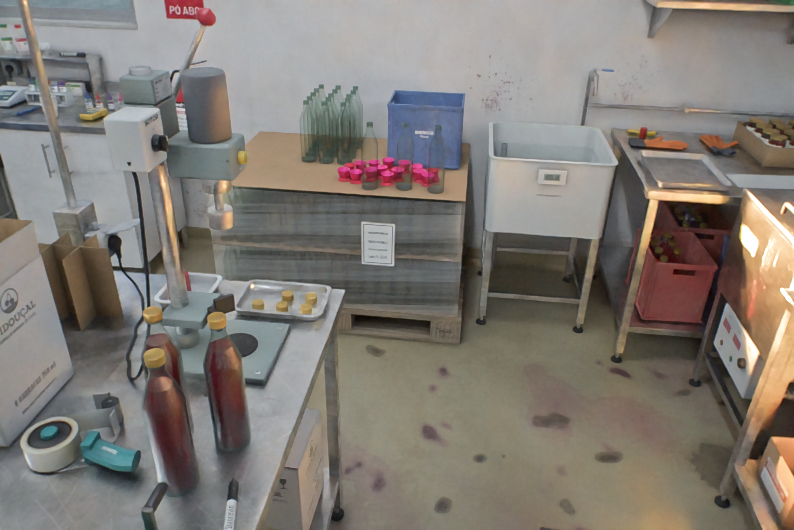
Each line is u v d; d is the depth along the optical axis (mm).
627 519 2199
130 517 1115
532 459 2432
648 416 2654
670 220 3244
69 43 3457
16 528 1091
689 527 2175
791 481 1911
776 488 1994
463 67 3264
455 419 2616
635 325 2885
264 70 3397
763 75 3109
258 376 1429
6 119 3073
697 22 3033
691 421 2633
